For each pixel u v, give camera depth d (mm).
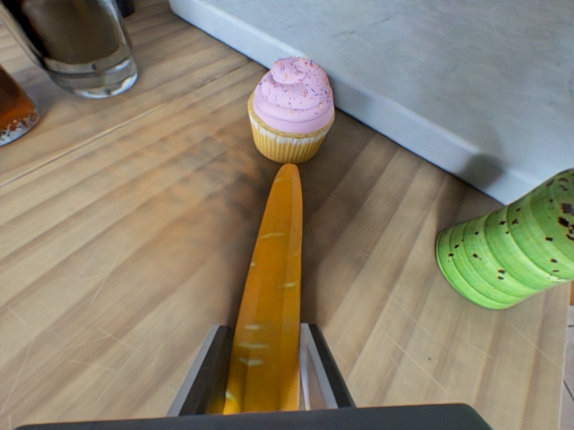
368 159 194
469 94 207
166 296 124
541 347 133
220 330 103
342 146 198
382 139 209
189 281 129
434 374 120
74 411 98
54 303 117
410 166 195
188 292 126
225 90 218
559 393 122
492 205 184
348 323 128
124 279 126
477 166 177
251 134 193
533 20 329
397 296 138
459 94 205
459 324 134
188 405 62
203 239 142
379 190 178
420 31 264
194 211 151
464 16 305
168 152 173
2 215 136
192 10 255
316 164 184
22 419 95
